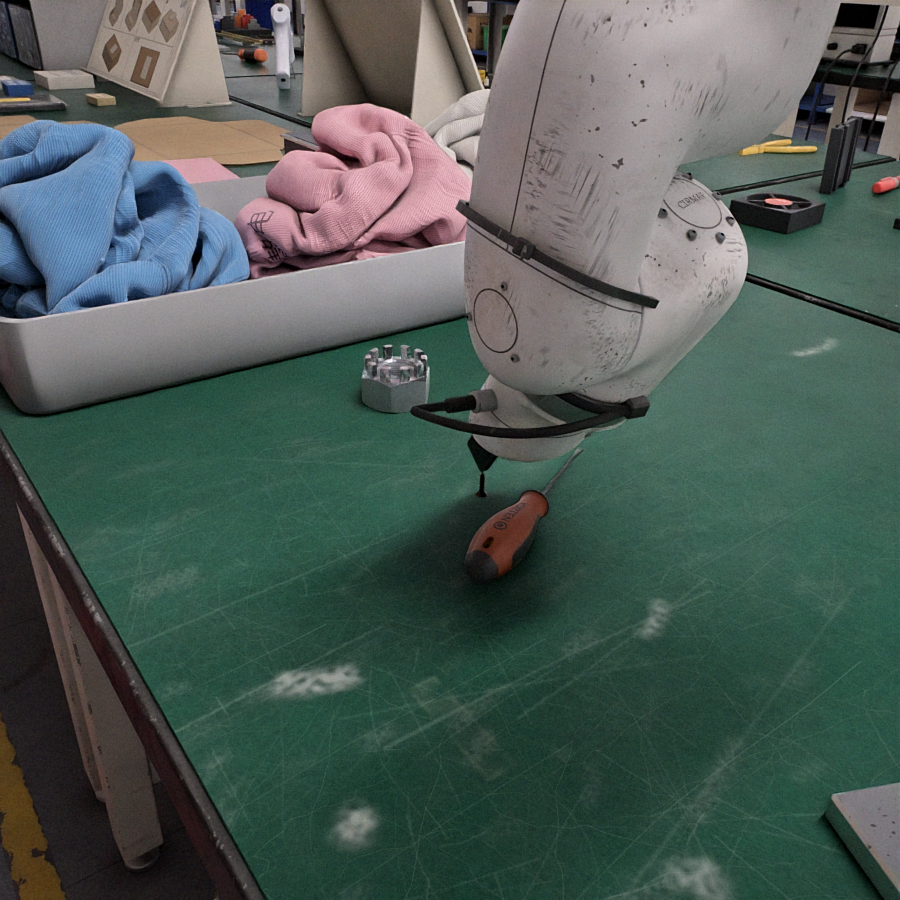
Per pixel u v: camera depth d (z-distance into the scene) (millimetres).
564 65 279
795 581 466
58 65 1961
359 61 1624
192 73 1677
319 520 503
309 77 1615
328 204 740
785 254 970
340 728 371
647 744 368
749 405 646
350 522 502
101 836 1209
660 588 458
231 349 658
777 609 446
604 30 270
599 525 506
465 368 690
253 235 773
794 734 375
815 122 6282
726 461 574
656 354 368
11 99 1601
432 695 388
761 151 1448
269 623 427
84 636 955
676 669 407
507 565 449
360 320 715
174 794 371
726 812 341
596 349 333
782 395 662
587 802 343
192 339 637
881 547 495
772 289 886
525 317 329
